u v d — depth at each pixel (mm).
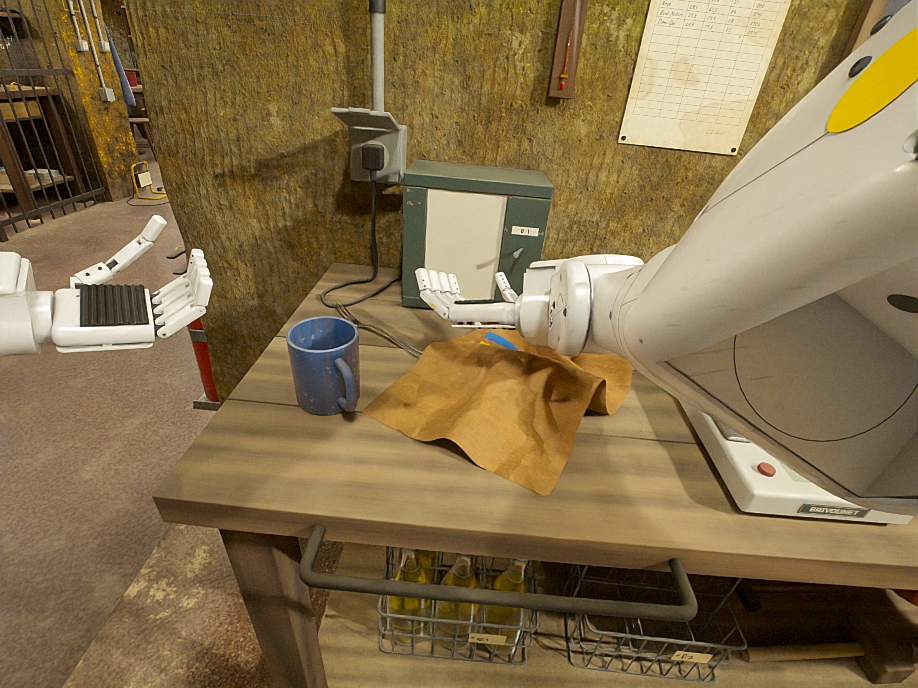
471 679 877
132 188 4152
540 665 908
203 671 966
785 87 718
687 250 151
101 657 968
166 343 2159
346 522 418
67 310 435
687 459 513
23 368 1911
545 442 511
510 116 765
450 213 683
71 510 1358
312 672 705
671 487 475
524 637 947
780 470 452
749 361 157
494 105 758
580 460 499
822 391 157
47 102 3440
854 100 109
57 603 1128
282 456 469
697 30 683
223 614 1071
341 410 529
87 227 3377
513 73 732
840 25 670
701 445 535
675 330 141
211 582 1133
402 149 763
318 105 771
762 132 756
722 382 159
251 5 698
